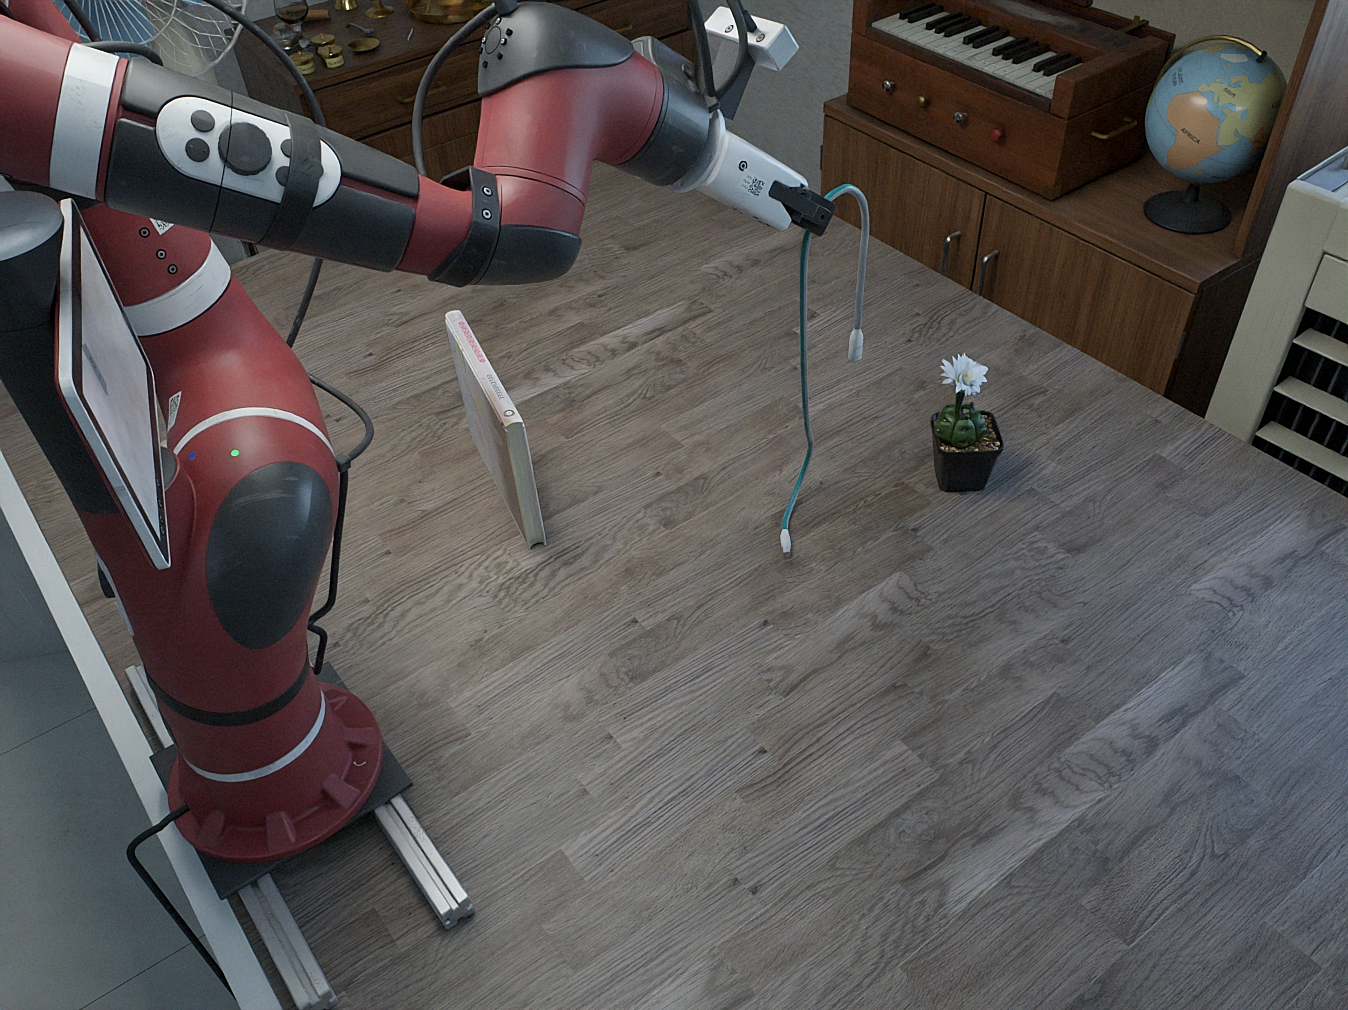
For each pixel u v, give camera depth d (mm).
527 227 791
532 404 1600
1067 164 1851
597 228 1937
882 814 1111
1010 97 1855
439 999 1002
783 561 1360
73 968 1847
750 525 1406
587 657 1270
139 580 878
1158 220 1821
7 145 662
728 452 1506
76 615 1358
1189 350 1816
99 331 790
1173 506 1394
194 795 1054
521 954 1028
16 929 1901
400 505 1464
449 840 1114
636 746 1182
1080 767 1138
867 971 1001
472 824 1126
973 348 1643
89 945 1874
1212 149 1669
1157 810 1100
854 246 1856
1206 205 1818
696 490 1457
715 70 922
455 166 2821
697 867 1081
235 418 919
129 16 1878
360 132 2632
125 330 886
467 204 777
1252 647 1234
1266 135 1658
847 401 1571
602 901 1061
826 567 1350
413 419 1589
